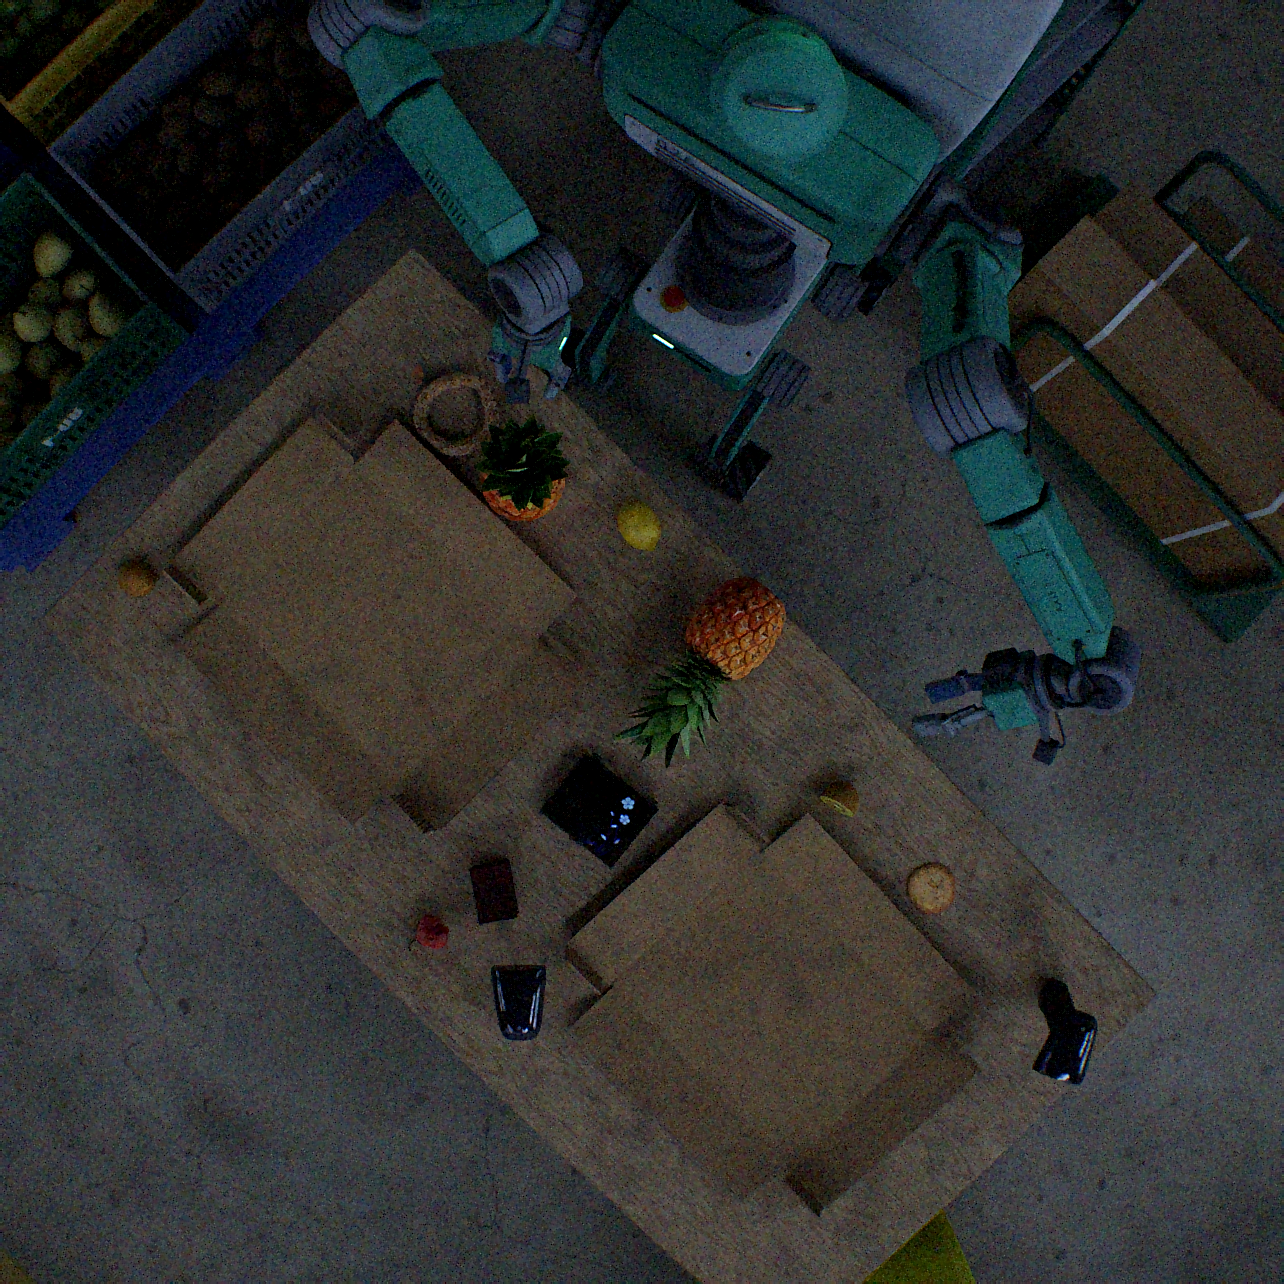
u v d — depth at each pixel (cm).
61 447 264.2
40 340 256.7
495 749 198.6
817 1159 197.5
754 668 195.6
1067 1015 184.4
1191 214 245.2
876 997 198.8
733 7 161.2
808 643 200.9
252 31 255.6
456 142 141.4
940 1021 198.2
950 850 200.0
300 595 200.4
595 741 200.3
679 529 201.3
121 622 200.6
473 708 200.0
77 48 245.4
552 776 200.1
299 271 267.0
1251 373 233.2
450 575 200.6
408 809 196.1
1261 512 227.2
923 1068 197.9
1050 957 199.5
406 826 199.8
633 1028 198.0
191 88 268.2
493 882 194.4
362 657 200.1
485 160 142.3
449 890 199.5
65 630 200.5
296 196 255.6
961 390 138.1
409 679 200.1
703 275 227.3
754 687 200.6
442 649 200.2
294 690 199.7
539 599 199.5
